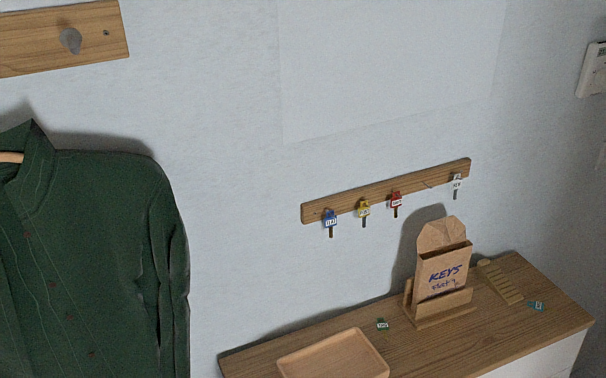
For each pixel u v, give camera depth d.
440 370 1.163
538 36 1.125
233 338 1.206
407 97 1.063
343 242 1.196
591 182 1.480
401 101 1.061
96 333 0.926
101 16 0.747
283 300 1.211
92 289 0.883
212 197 0.993
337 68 0.964
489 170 1.277
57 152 0.762
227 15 0.835
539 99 1.224
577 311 1.292
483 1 1.021
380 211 1.195
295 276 1.188
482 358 1.187
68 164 0.767
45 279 0.844
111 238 0.853
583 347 2.011
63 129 0.819
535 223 1.469
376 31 0.959
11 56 0.726
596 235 1.636
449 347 1.212
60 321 0.882
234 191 1.006
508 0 1.045
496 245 1.445
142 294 0.940
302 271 1.189
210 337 1.174
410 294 1.278
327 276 1.231
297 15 0.882
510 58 1.124
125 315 0.959
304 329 1.258
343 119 1.026
